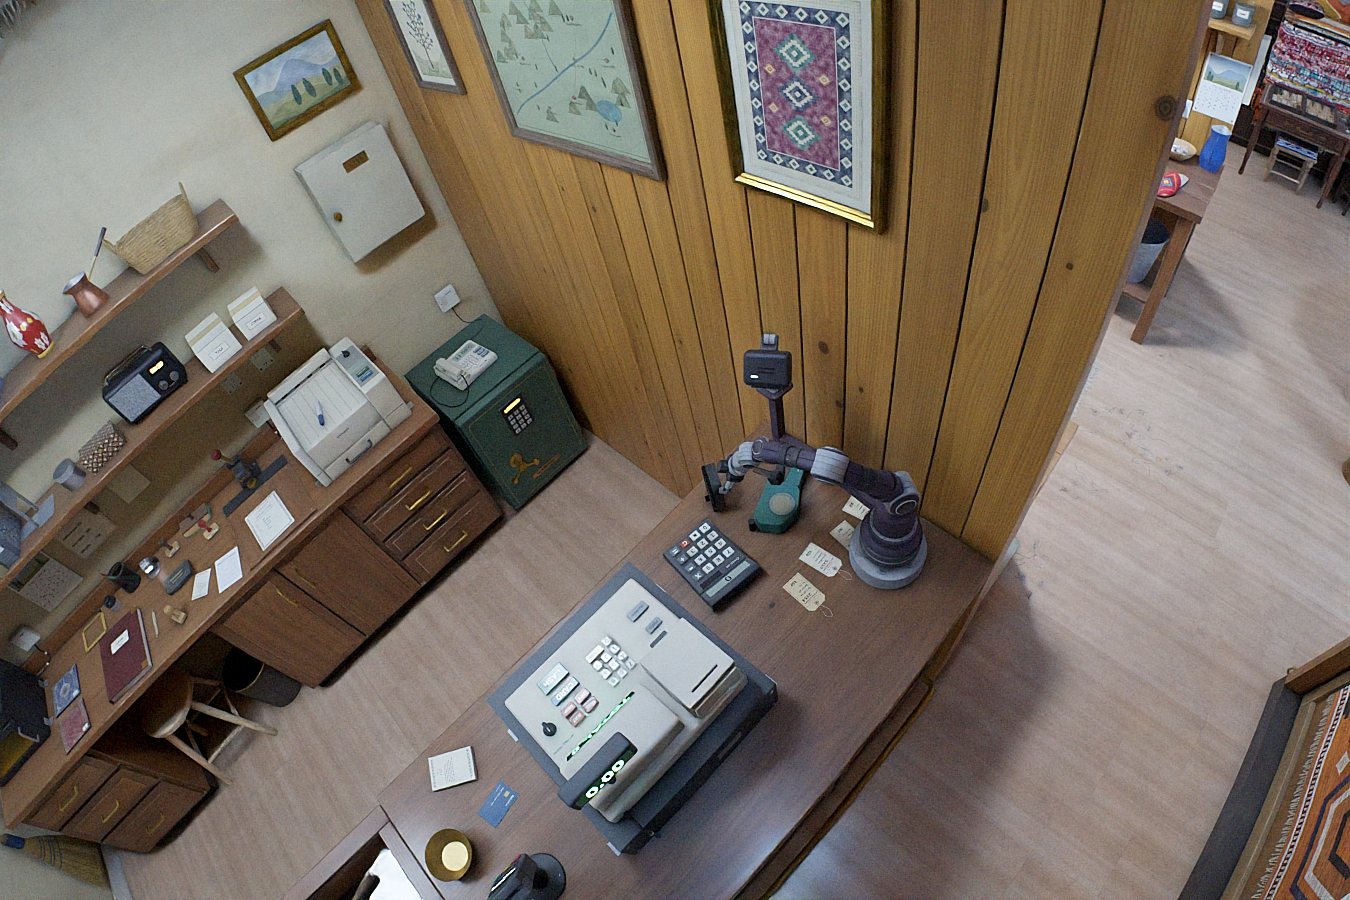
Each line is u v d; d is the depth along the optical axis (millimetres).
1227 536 2101
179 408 1691
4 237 1237
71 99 1212
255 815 2118
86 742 1582
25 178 1215
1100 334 820
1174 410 2481
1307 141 2933
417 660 2435
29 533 1511
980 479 1207
